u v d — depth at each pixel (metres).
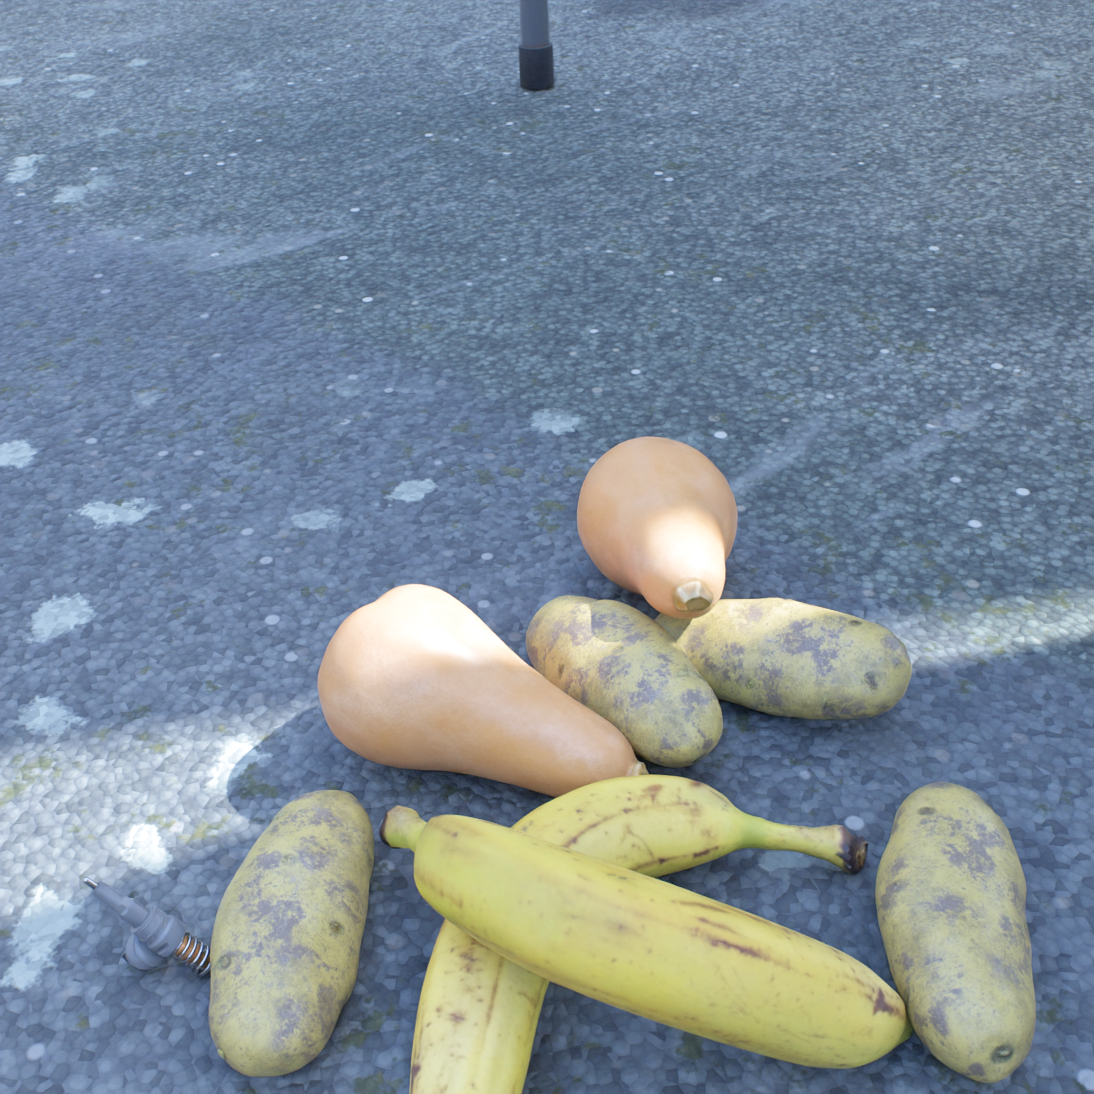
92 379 0.735
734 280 0.805
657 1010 0.337
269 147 1.043
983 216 0.870
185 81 1.202
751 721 0.491
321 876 0.397
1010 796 0.455
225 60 1.253
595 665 0.468
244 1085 0.378
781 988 0.339
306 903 0.389
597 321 0.767
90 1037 0.393
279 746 0.491
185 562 0.589
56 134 1.092
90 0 1.476
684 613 0.465
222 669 0.528
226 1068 0.383
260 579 0.576
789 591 0.553
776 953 0.341
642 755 0.455
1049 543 0.573
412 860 0.443
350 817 0.423
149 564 0.589
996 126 1.011
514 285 0.813
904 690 0.466
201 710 0.509
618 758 0.442
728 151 0.991
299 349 0.754
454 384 0.713
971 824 0.402
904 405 0.674
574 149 1.009
